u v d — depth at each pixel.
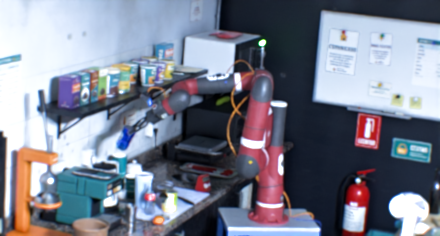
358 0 6.058
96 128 5.040
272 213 4.836
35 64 4.395
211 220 5.215
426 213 4.452
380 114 6.053
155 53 5.576
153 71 5.100
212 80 4.715
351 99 6.174
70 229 4.464
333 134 6.275
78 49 4.739
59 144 4.708
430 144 6.048
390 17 6.003
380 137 6.163
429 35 5.920
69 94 4.435
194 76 5.542
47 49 4.471
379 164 6.197
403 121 6.089
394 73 6.042
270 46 6.328
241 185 5.590
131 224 4.594
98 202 4.502
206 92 4.734
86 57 4.826
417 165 6.106
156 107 4.592
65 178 4.454
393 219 6.227
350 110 6.204
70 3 4.601
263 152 4.765
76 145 4.868
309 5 6.181
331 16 6.126
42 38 4.417
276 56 6.325
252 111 4.580
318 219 6.419
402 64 6.013
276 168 4.813
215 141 5.797
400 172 6.155
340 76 6.174
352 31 6.093
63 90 4.442
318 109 6.283
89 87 4.570
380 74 6.076
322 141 6.312
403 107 6.059
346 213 6.173
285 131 6.395
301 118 6.337
